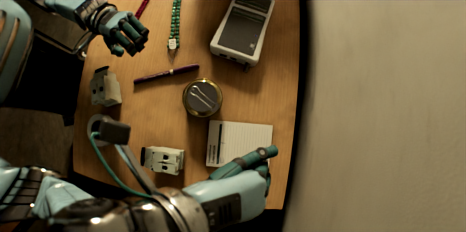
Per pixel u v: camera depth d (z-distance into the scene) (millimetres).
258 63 457
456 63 113
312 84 453
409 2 151
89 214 99
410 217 130
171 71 433
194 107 394
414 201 130
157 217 135
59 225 83
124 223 111
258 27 429
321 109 397
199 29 455
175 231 141
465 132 105
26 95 368
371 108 239
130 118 430
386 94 206
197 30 454
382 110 213
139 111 433
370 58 243
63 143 1208
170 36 441
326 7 386
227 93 447
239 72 452
